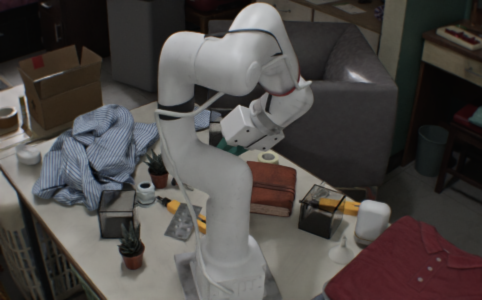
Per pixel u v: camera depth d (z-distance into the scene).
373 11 2.661
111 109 1.388
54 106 2.077
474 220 2.432
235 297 1.014
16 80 3.561
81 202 1.285
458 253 1.069
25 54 3.929
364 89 1.910
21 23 3.781
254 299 1.031
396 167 2.782
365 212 1.146
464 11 2.619
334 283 0.967
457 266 1.032
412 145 2.757
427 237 1.096
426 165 2.689
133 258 1.088
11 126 2.117
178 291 1.072
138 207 1.290
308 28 2.429
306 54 2.405
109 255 1.150
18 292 1.994
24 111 2.163
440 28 2.378
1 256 2.153
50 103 2.059
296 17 2.843
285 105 1.034
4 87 2.437
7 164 1.421
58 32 3.613
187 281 1.078
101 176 1.319
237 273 0.998
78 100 2.142
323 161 2.059
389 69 2.400
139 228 1.116
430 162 2.669
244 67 0.813
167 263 1.138
